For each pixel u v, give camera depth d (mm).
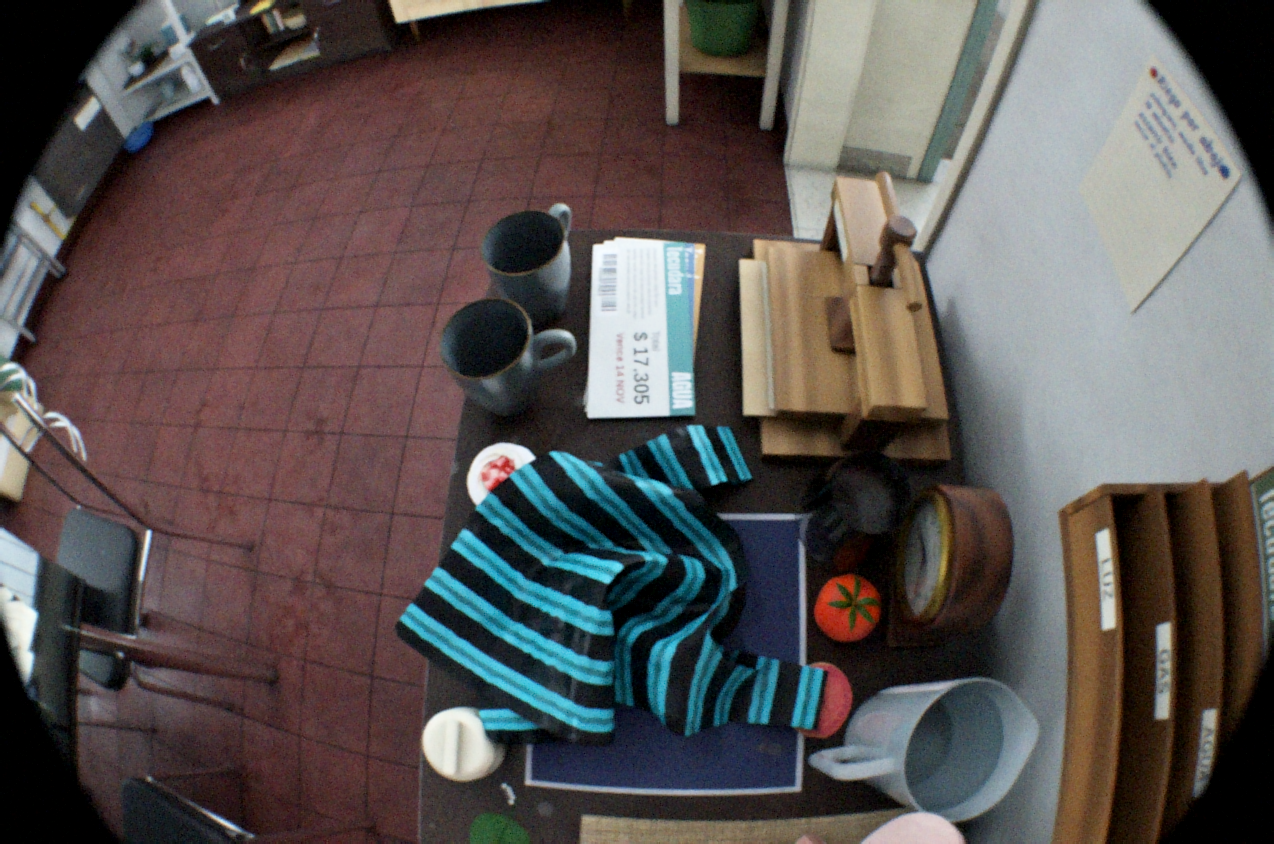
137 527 1384
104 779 1036
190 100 2242
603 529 523
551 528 513
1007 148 480
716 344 613
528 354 506
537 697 452
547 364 556
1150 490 215
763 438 552
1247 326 195
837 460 552
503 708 457
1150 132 254
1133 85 257
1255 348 189
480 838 432
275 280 1710
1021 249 484
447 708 482
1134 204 294
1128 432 330
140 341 1670
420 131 1952
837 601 467
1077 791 186
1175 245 256
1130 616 212
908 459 540
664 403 582
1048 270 438
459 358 544
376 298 1644
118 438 1513
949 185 616
